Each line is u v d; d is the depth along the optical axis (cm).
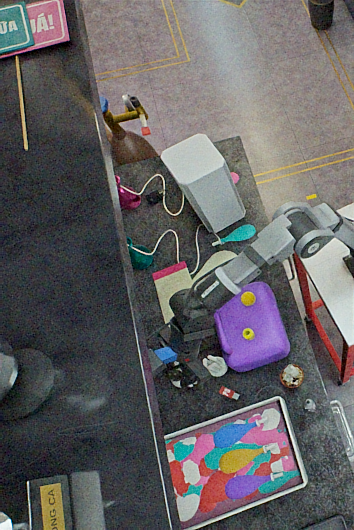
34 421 38.0
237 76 238.2
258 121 226.3
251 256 61.6
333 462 80.0
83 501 35.7
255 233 98.1
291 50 246.9
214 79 236.9
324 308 187.3
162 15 255.5
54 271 43.5
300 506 77.1
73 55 55.0
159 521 35.3
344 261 101.7
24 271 43.4
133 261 90.8
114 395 39.0
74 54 55.1
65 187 47.4
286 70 240.8
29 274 43.3
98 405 38.6
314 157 218.2
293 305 91.7
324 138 223.0
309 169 215.2
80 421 38.1
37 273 43.4
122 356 40.4
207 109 228.6
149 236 97.2
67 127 50.5
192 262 95.0
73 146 49.5
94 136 50.1
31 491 31.7
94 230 45.4
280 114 228.5
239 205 94.6
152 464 36.9
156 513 35.5
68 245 44.7
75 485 36.1
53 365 39.3
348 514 76.8
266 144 220.6
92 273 43.5
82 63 54.5
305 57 245.0
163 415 82.5
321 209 67.0
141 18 254.1
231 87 235.0
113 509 35.5
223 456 75.4
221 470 74.7
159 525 35.2
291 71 240.6
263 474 75.4
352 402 172.3
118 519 35.3
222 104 230.2
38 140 49.7
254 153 218.3
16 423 37.9
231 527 75.6
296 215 63.1
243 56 244.1
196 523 72.8
